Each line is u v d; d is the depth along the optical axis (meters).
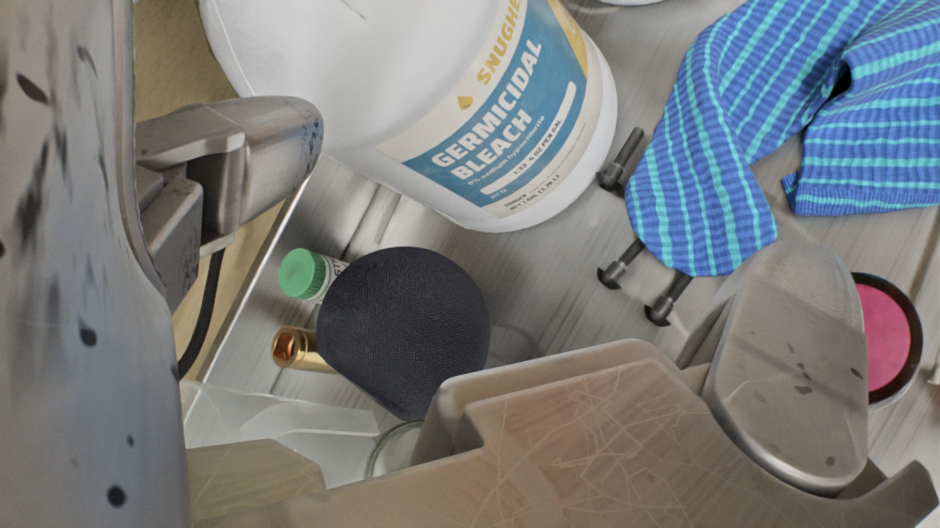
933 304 0.307
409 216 0.497
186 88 0.426
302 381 0.517
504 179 0.365
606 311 0.401
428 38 0.267
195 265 0.115
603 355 0.056
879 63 0.303
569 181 0.398
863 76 0.304
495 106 0.314
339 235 0.511
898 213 0.325
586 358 0.056
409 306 0.368
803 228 0.351
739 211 0.352
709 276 0.363
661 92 0.413
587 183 0.411
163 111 0.421
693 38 0.409
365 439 0.473
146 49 0.394
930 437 0.295
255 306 0.480
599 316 0.402
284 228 0.468
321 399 0.503
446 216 0.438
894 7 0.339
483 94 0.304
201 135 0.116
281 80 0.274
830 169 0.340
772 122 0.366
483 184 0.363
